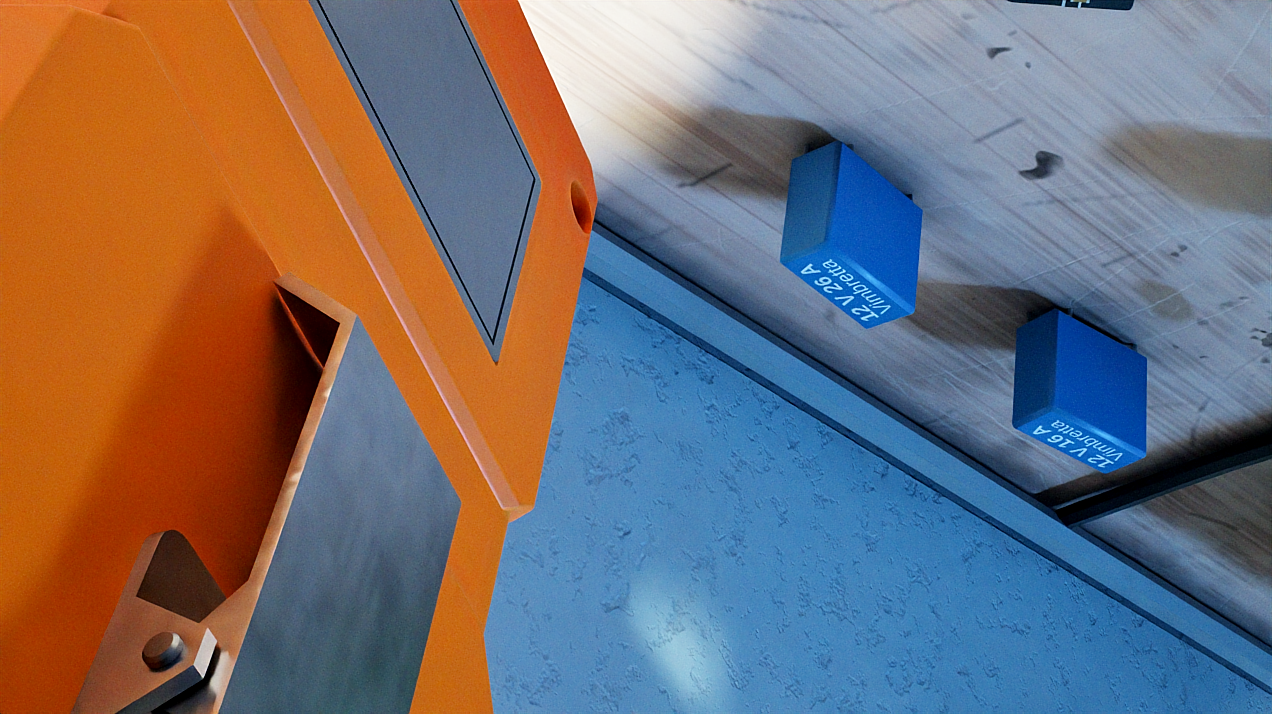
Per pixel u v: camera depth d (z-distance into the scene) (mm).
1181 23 350
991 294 432
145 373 105
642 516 430
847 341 458
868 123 388
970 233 414
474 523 146
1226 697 562
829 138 394
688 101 390
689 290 436
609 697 407
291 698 97
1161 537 517
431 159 151
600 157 411
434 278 146
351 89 139
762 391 469
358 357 113
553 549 409
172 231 111
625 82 388
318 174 134
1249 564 523
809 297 444
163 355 107
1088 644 525
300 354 123
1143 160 385
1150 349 441
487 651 390
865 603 470
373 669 106
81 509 97
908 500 493
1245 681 571
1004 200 402
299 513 102
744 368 470
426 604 115
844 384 463
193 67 120
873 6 359
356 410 111
